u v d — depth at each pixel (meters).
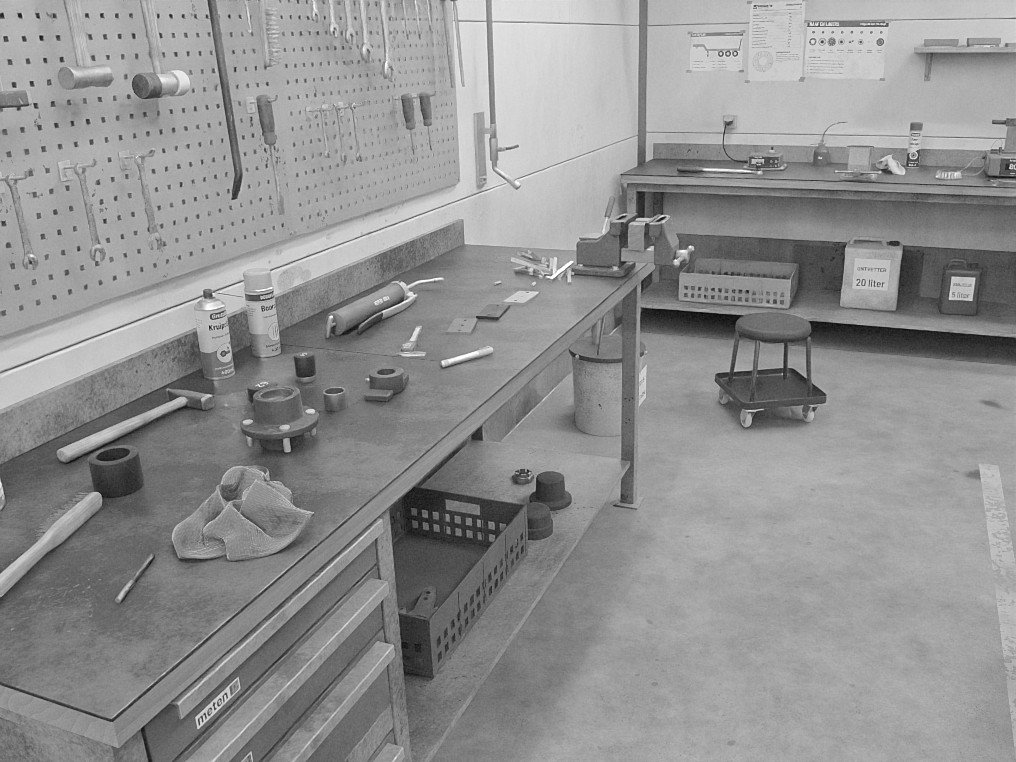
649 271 3.022
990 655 2.472
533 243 4.013
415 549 2.725
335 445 1.680
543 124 3.974
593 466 3.250
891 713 2.275
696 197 5.550
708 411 4.166
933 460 3.621
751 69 5.193
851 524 3.169
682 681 2.421
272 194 2.288
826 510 3.268
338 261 2.623
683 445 3.827
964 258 5.101
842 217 5.274
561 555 2.694
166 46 1.905
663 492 3.438
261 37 2.181
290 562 1.301
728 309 5.061
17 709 1.073
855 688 2.369
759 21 5.093
